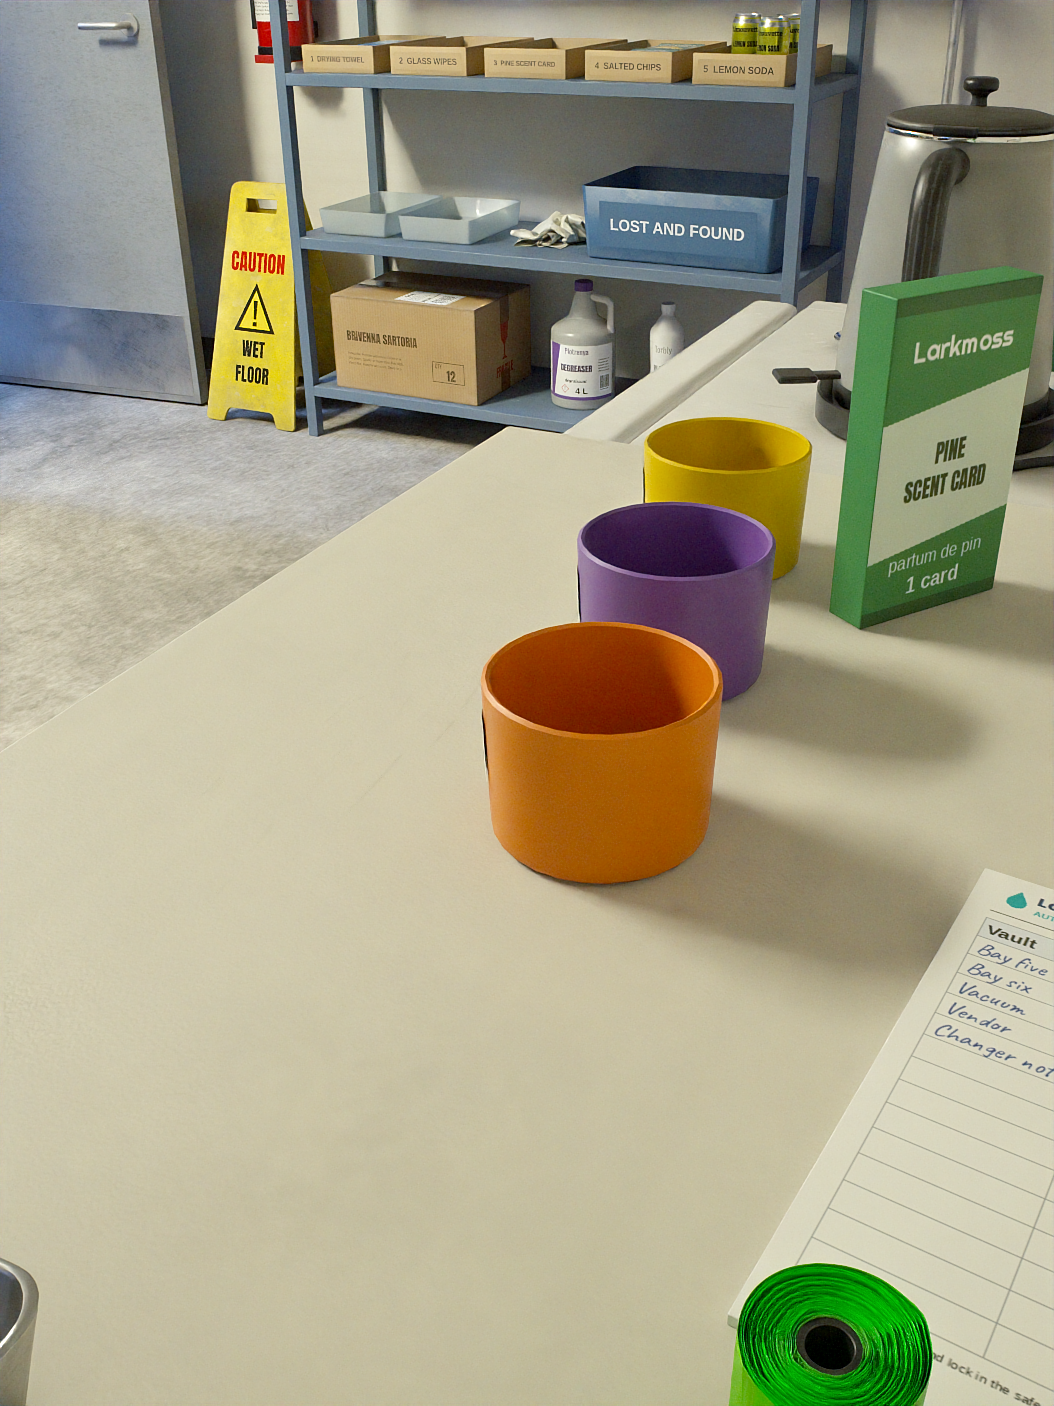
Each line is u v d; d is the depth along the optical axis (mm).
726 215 2881
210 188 3884
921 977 413
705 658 467
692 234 2937
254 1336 310
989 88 907
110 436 3641
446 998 408
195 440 3599
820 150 3074
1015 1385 291
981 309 565
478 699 565
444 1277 323
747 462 698
